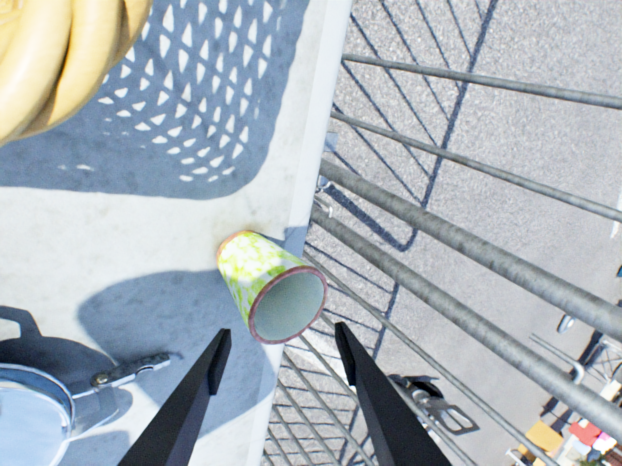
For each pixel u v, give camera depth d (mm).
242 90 191
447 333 2467
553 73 1779
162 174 187
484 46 1413
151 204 191
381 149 1345
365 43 1108
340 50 214
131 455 74
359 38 1089
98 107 159
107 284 196
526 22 1492
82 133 160
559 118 2018
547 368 517
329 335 1686
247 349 281
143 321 219
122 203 182
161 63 165
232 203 218
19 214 160
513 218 2253
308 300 214
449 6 1228
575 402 487
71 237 176
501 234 2257
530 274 512
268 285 178
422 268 1893
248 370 293
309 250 1366
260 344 287
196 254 219
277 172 226
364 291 1688
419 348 709
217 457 322
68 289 186
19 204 158
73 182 166
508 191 2058
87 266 186
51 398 167
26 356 189
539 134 1970
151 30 157
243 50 182
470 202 1874
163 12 157
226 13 171
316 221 898
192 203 203
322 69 212
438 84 1363
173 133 181
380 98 1236
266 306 220
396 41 1169
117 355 219
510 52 1520
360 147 1283
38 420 168
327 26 202
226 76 183
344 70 1108
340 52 215
